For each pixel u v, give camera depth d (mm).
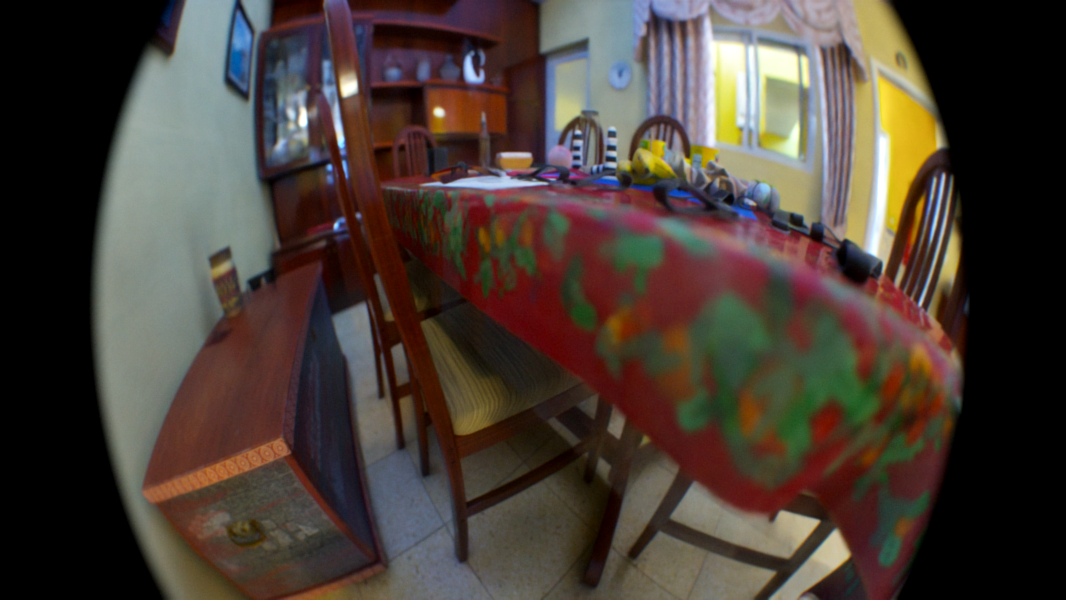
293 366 368
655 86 1746
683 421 106
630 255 117
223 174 551
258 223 1026
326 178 1594
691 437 102
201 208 394
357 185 211
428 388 336
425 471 750
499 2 2006
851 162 659
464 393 433
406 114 1897
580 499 711
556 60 2607
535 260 170
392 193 465
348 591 393
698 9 1087
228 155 578
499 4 2017
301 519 285
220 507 155
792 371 63
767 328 71
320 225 1668
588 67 2348
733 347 83
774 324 67
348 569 377
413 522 620
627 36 1792
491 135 2222
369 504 576
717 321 85
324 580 332
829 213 940
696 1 1059
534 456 850
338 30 144
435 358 511
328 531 329
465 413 403
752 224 188
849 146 654
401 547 548
